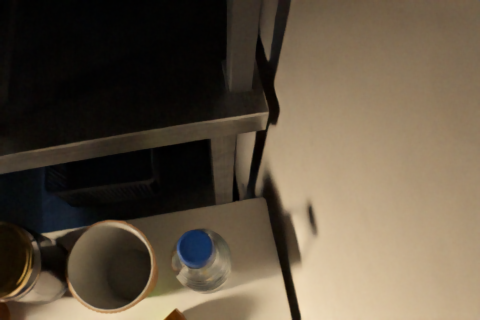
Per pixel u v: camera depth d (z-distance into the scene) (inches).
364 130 8.90
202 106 16.94
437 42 5.59
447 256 6.22
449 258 6.17
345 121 9.98
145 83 17.25
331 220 12.52
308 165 14.23
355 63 8.73
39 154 16.24
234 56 14.66
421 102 6.36
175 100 16.99
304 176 15.06
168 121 16.61
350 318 11.94
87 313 19.35
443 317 6.52
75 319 19.19
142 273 20.15
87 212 42.61
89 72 17.37
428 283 6.95
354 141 9.61
